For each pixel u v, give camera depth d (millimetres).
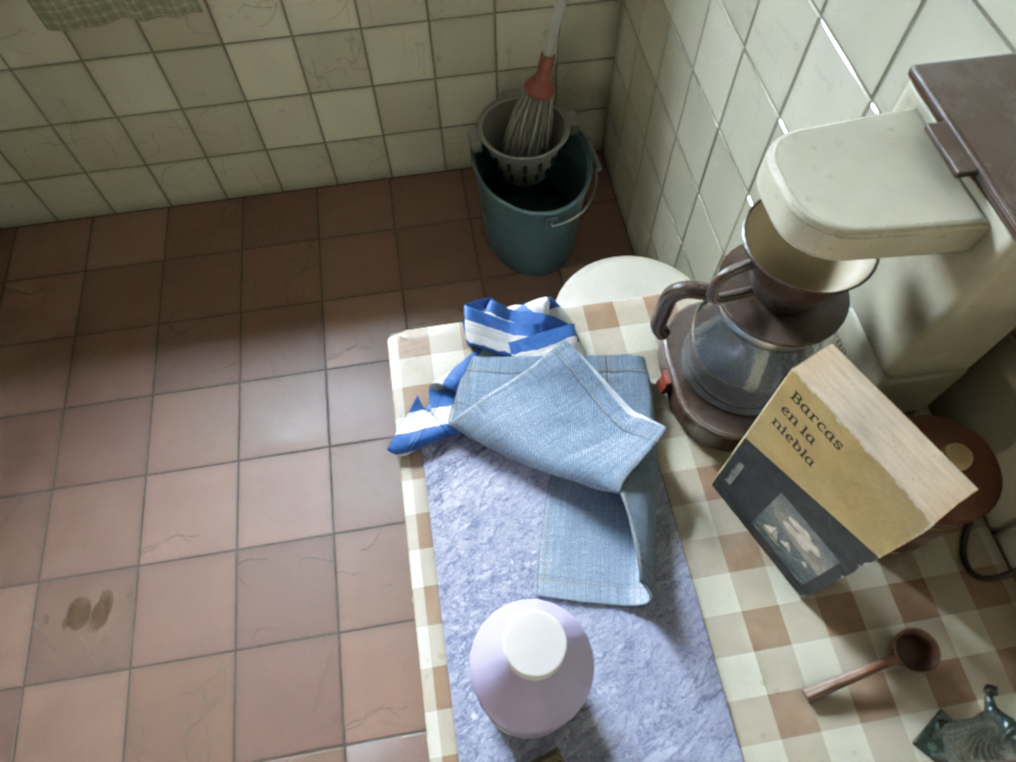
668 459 716
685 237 1406
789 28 906
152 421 1582
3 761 1259
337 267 1785
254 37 1510
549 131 1619
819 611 644
